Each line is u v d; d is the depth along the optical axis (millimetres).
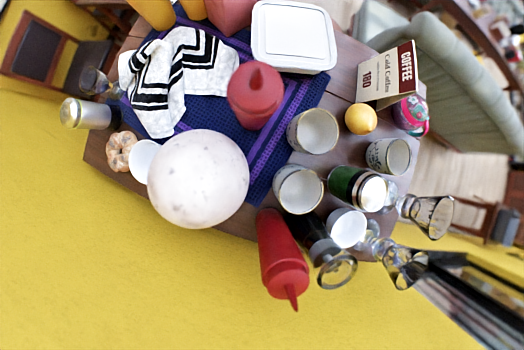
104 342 61
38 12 486
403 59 205
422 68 575
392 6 1277
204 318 132
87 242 156
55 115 581
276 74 138
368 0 856
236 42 320
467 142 838
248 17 292
